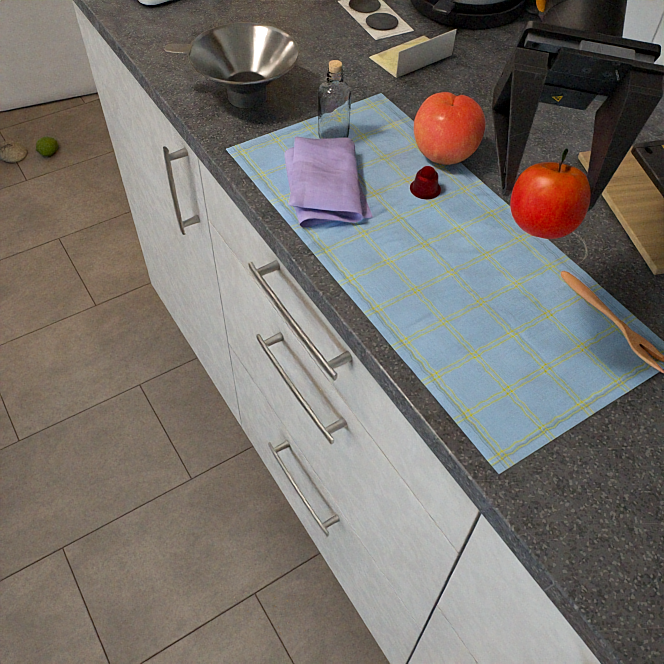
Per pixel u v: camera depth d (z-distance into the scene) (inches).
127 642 53.08
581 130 35.27
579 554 21.74
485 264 29.27
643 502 22.88
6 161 86.66
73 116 93.29
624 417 24.87
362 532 40.31
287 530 58.87
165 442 63.65
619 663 19.88
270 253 33.21
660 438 24.38
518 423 24.55
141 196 54.93
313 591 55.82
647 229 30.38
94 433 64.01
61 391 66.70
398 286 28.37
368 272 28.80
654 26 37.46
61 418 64.88
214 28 35.44
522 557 22.34
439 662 37.94
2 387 66.78
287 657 52.75
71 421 64.72
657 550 21.89
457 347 26.52
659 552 21.85
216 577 56.28
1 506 59.45
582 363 26.24
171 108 35.45
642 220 30.73
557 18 20.74
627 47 19.93
